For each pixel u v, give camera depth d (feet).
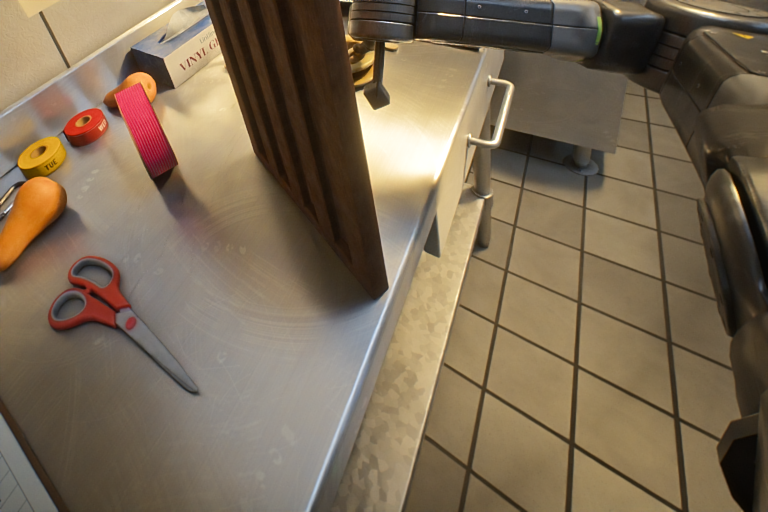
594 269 3.460
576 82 3.751
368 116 1.891
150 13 3.009
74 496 0.990
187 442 1.024
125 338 1.290
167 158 1.745
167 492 0.953
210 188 1.754
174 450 1.017
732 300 0.528
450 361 3.172
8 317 1.463
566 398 2.830
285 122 1.321
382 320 1.150
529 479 2.560
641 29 1.236
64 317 1.407
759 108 0.704
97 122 2.302
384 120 1.841
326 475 0.914
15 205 1.727
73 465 1.043
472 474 2.638
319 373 1.078
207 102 2.342
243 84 1.639
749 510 0.456
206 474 0.963
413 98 1.918
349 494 2.225
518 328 3.242
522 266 3.623
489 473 2.623
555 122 4.052
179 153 2.011
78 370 1.243
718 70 0.891
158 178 1.894
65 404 1.170
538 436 2.709
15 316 1.460
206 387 1.117
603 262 3.488
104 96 2.671
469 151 2.059
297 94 1.078
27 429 1.140
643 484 2.431
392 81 2.070
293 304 1.248
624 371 2.872
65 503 0.983
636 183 4.003
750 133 0.645
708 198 0.598
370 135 1.782
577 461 2.573
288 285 1.303
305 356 1.120
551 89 3.924
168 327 1.285
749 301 0.497
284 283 1.312
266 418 1.025
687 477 2.412
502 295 3.468
